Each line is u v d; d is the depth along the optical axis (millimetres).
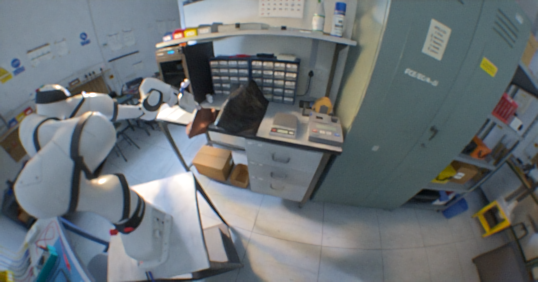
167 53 672
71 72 805
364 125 622
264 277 781
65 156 109
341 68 886
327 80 974
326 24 722
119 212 215
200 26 678
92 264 307
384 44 377
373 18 407
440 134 493
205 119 726
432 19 237
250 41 913
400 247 831
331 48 817
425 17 246
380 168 765
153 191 445
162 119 802
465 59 247
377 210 1156
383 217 1090
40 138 89
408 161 670
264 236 1031
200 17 831
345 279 729
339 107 900
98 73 1102
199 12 803
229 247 833
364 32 513
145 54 1917
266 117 821
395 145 635
